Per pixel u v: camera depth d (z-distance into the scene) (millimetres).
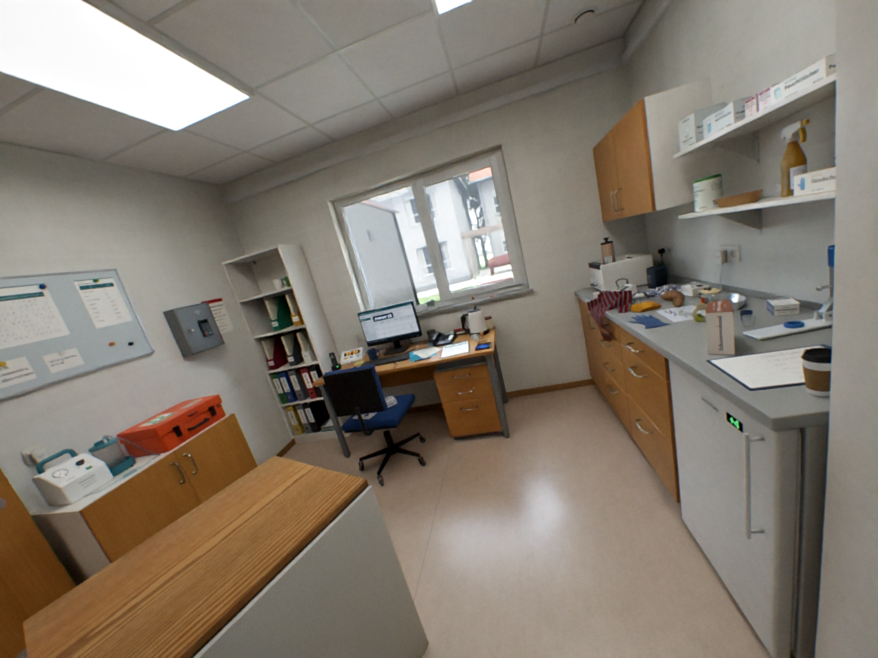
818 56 1040
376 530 1101
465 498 2000
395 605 1144
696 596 1196
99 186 2091
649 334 1413
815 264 1212
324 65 1793
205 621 728
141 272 2247
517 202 2680
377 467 2565
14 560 1324
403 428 3090
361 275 3201
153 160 2292
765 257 1447
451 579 1513
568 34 2084
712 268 1845
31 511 1516
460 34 1826
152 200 2415
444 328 3081
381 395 2175
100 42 1240
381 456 2708
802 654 925
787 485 798
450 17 1674
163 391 2237
